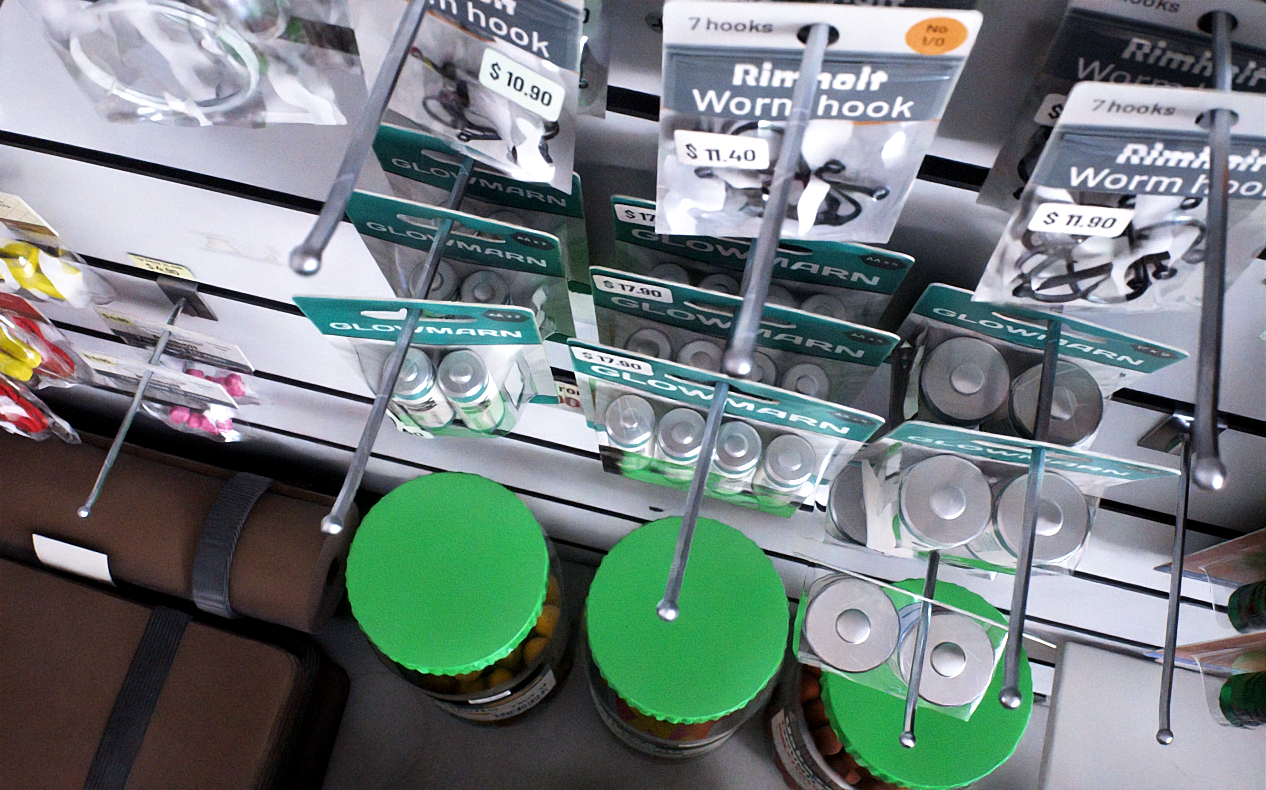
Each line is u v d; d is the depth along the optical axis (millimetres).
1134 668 731
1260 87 241
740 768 851
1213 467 185
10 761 711
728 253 352
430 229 343
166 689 727
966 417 356
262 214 464
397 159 358
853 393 380
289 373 645
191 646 736
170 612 742
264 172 430
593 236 412
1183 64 241
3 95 423
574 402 568
